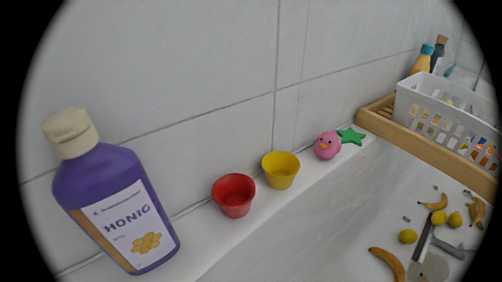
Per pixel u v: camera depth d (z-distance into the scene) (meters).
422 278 0.584
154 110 0.203
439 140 0.406
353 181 0.477
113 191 0.155
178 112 0.220
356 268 0.628
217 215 0.297
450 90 0.424
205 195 0.313
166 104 0.208
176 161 0.250
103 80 0.162
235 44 0.220
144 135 0.211
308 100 0.349
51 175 0.168
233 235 0.274
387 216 0.769
